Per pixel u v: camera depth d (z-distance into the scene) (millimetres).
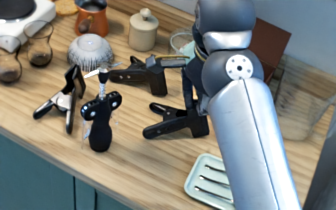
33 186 983
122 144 834
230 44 504
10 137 828
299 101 998
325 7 904
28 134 815
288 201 456
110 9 1141
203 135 869
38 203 1030
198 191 778
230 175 485
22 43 971
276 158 469
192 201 768
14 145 890
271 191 455
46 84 914
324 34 942
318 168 1185
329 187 1061
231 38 507
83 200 888
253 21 526
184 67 651
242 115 479
